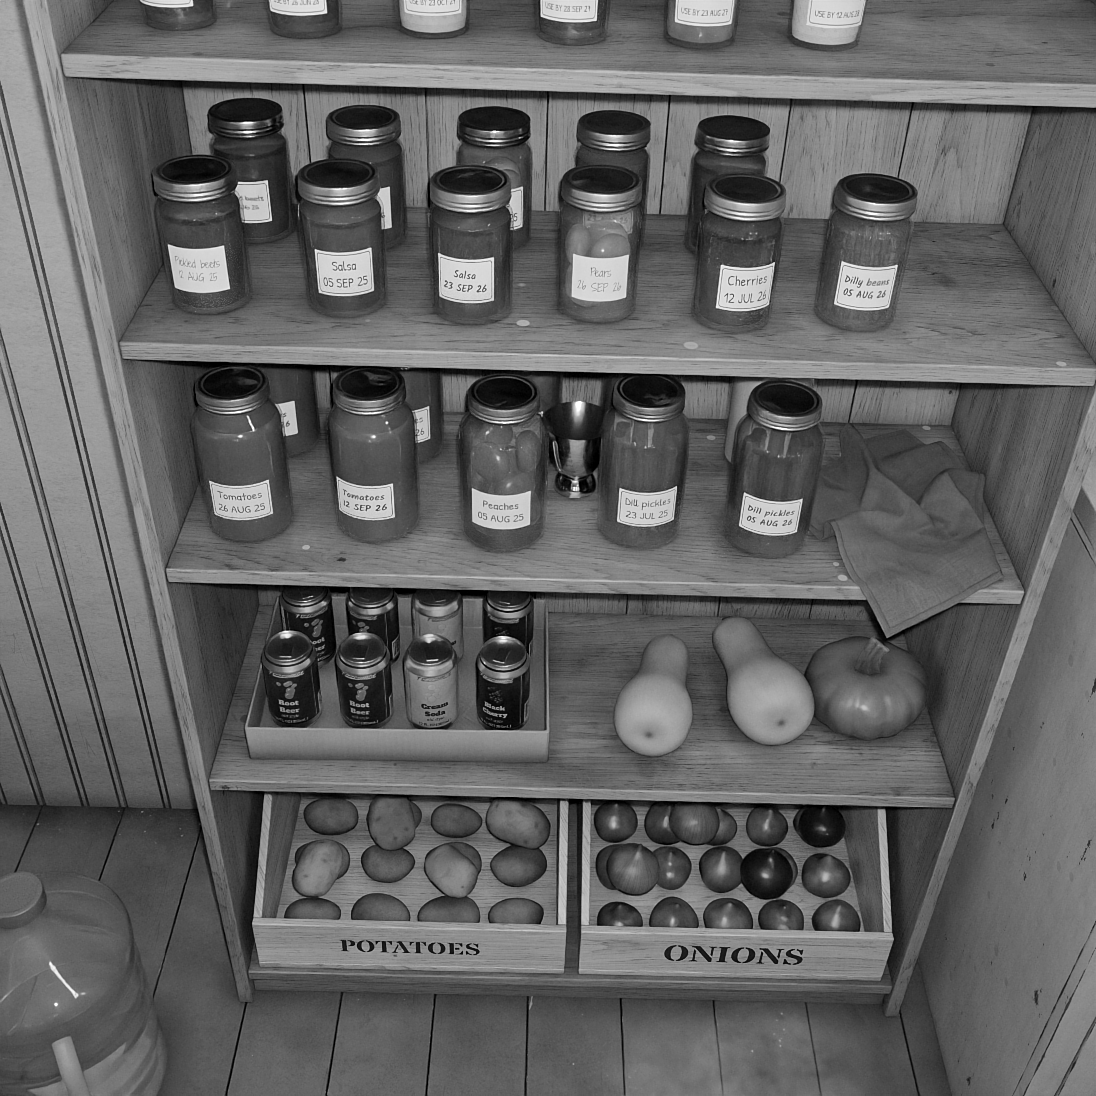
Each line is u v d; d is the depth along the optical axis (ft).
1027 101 3.388
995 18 3.830
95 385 5.276
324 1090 5.672
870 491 4.747
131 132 3.931
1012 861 5.084
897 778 5.172
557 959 5.836
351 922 5.714
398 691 5.470
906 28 3.722
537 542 4.576
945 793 5.116
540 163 4.609
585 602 5.892
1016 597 4.447
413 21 3.504
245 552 4.485
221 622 5.220
